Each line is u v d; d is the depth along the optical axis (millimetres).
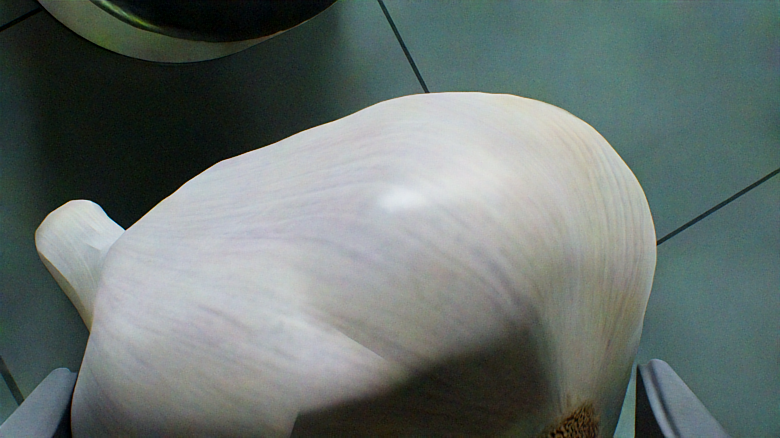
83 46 377
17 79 373
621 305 181
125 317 172
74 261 204
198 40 336
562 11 408
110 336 172
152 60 365
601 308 178
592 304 177
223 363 161
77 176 376
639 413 192
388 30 396
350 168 168
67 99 376
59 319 374
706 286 417
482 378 164
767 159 422
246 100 387
